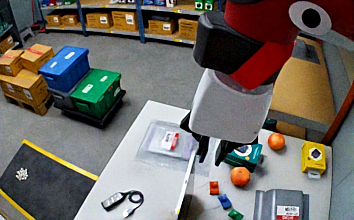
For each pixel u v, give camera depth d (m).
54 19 3.381
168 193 0.727
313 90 0.918
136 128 0.916
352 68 0.711
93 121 2.160
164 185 0.747
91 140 2.007
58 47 3.212
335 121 0.752
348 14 0.162
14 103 2.373
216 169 0.780
